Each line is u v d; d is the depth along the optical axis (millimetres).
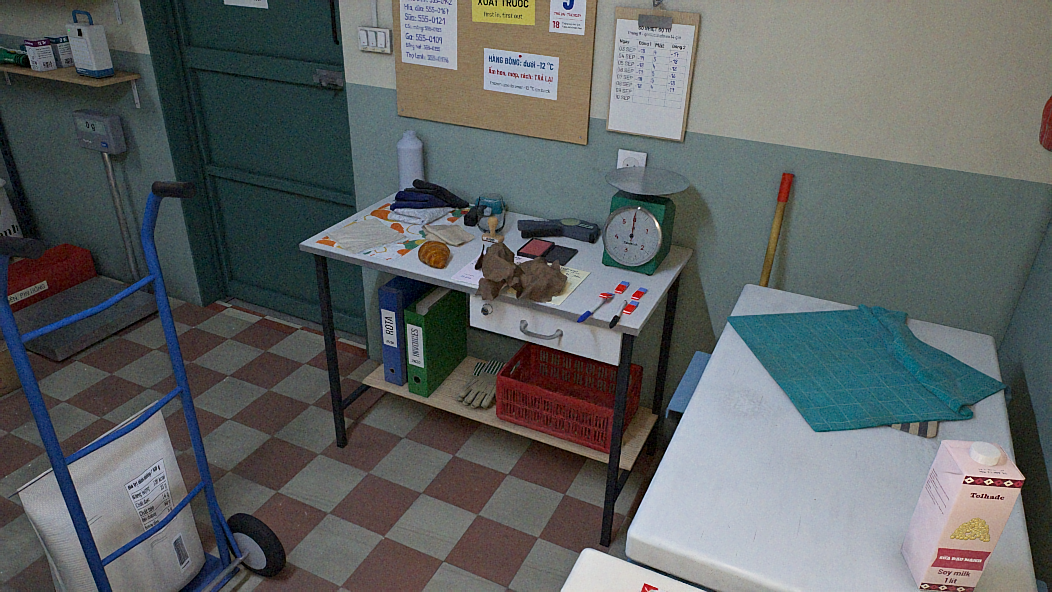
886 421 1282
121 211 3172
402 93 2352
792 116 1880
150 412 1607
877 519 1086
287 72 2682
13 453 2420
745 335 1538
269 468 2389
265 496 2277
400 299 2374
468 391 2445
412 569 2043
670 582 951
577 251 2104
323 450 2473
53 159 3336
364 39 2312
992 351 1513
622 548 2128
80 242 3521
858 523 1078
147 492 1779
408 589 1983
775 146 1929
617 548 2128
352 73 2418
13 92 3257
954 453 911
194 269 3222
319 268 2166
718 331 2230
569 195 2257
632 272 2003
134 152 3067
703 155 2023
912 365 1405
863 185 1875
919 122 1760
